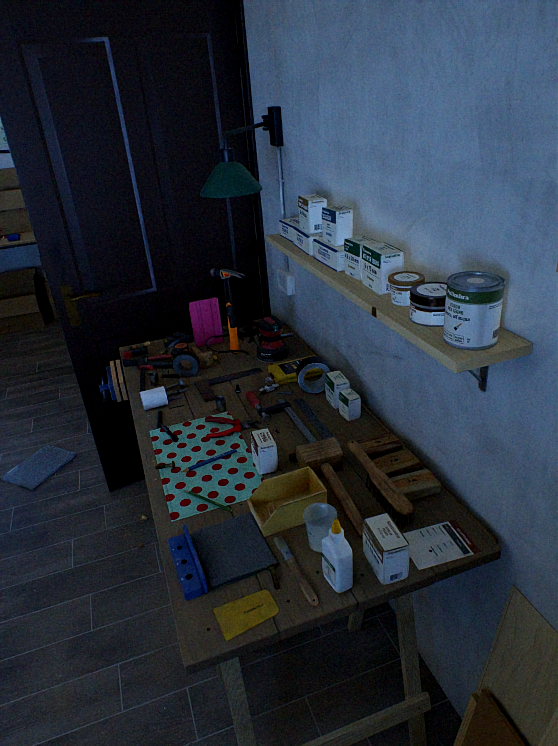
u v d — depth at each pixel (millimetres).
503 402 1102
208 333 2188
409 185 1248
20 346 4391
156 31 1998
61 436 3155
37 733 1671
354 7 1304
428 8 1053
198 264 2435
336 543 1054
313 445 1441
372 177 1399
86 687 1791
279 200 2138
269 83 1967
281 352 2025
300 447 1436
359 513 1258
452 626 1538
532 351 990
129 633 1959
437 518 1256
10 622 2040
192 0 2017
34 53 1846
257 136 2222
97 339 2336
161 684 1780
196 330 2165
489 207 1014
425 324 1080
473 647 1445
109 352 2388
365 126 1378
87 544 2369
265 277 2531
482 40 942
